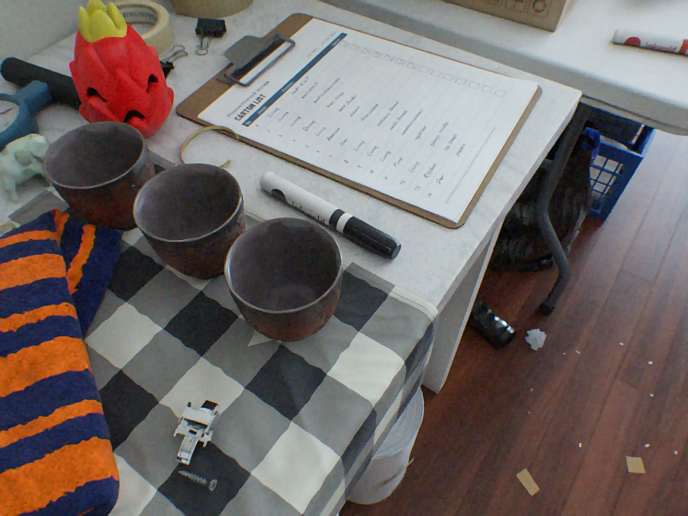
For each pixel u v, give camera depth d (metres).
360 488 0.924
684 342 1.221
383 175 0.462
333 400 0.340
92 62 0.421
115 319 0.381
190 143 0.499
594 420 1.113
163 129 0.512
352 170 0.467
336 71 0.560
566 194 1.183
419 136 0.494
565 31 0.683
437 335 0.976
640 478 1.041
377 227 0.432
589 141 1.150
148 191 0.369
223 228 0.343
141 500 0.306
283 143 0.490
